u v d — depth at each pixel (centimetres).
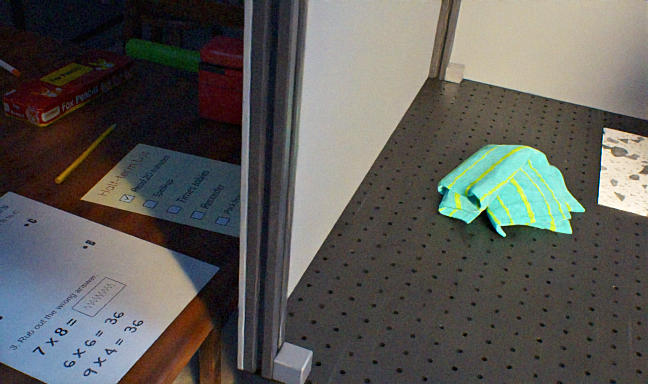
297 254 74.6
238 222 83.8
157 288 73.1
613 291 81.6
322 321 73.2
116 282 73.3
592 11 115.0
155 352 65.9
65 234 79.0
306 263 79.3
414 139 108.1
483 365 70.1
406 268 81.7
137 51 149.5
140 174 90.5
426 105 118.0
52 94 100.3
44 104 97.6
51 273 73.5
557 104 123.0
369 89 86.1
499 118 116.3
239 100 100.9
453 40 125.1
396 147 105.2
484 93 124.1
